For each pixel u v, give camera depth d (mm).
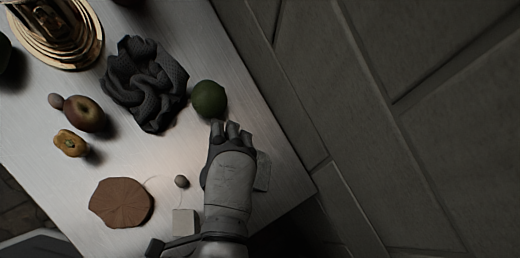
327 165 584
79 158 613
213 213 407
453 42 254
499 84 242
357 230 642
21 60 593
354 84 381
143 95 605
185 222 596
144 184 634
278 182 678
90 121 562
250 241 1534
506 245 325
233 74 650
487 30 233
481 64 245
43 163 605
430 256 461
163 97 596
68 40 570
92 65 609
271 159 673
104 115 588
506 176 279
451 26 250
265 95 663
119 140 622
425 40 273
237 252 391
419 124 326
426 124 319
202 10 635
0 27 587
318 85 453
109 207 606
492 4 221
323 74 427
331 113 464
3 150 595
